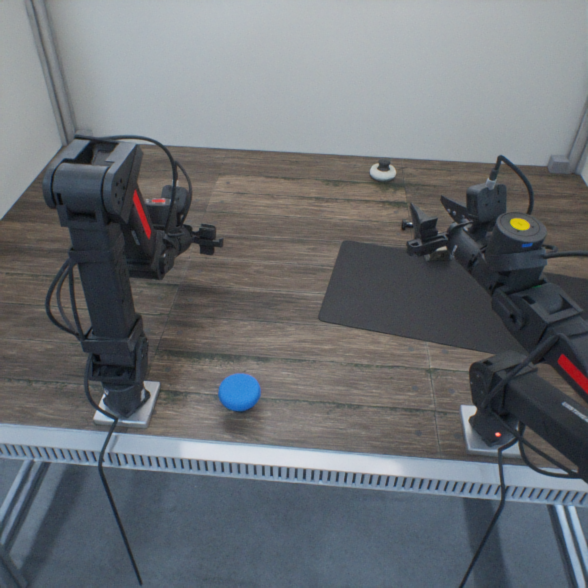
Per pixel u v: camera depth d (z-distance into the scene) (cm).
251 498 166.3
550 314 70.5
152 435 88.7
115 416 87.1
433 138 154.4
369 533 159.0
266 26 139.4
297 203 140.2
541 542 157.9
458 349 103.8
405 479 85.8
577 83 142.0
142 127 159.4
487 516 163.3
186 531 158.5
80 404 93.0
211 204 139.2
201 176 149.3
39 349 102.0
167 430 89.5
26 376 97.2
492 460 86.4
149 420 90.5
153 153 158.5
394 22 136.4
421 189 146.3
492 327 108.0
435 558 154.0
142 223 84.5
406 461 86.3
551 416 72.1
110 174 68.4
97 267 75.0
